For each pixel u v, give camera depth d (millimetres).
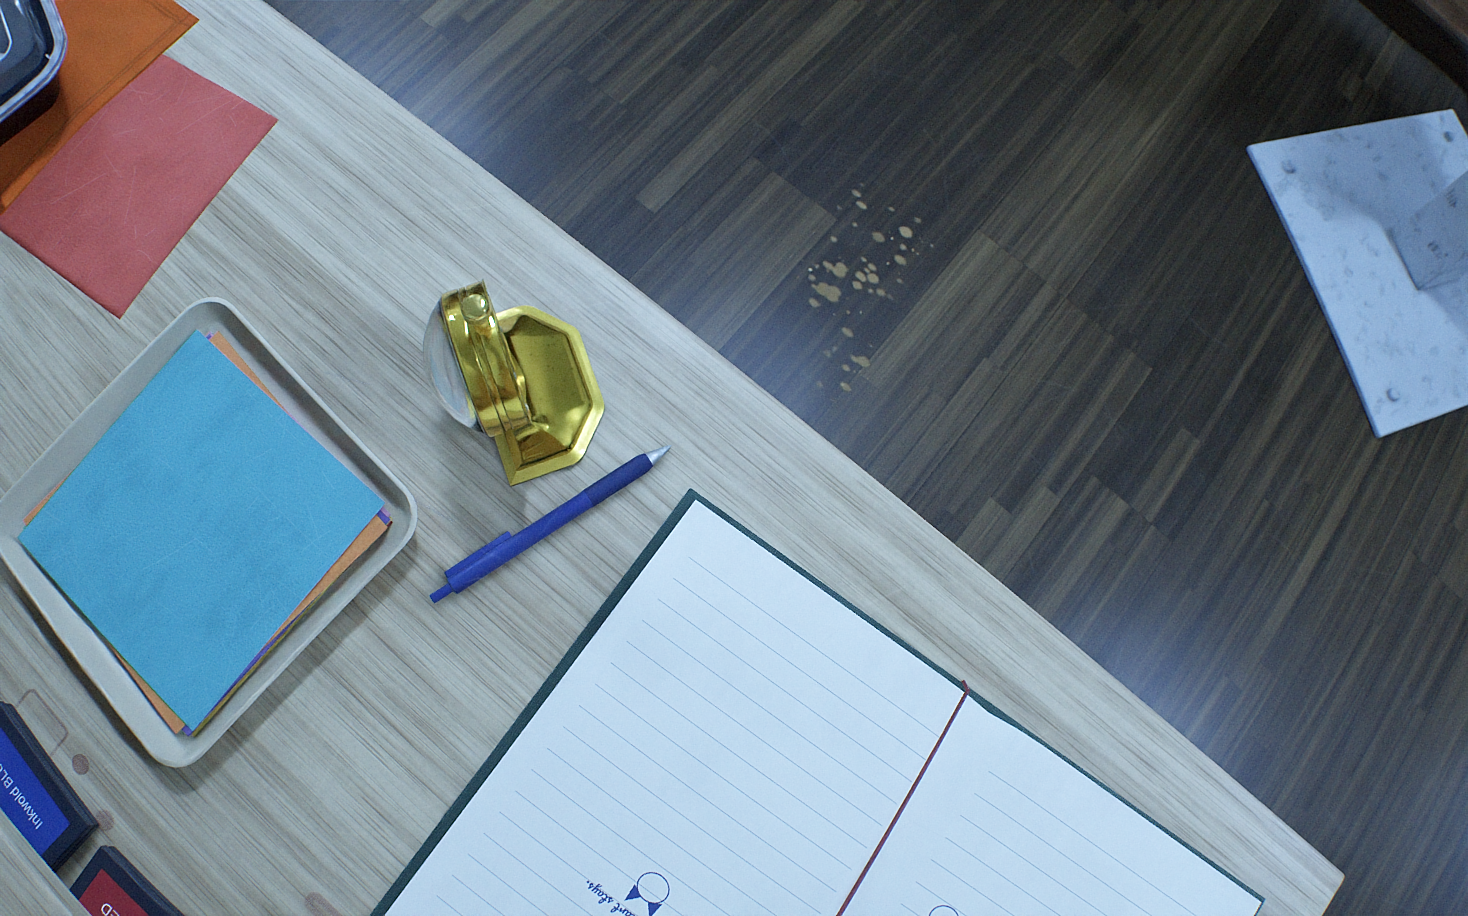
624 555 528
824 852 484
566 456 535
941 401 1343
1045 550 1298
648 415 547
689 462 541
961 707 506
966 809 490
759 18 1488
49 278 556
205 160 578
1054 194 1430
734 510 536
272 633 499
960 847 484
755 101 1449
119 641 493
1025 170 1438
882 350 1358
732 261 1382
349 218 570
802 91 1457
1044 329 1375
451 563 523
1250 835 500
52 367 542
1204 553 1304
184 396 528
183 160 577
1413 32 1535
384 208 573
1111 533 1306
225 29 603
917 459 1322
